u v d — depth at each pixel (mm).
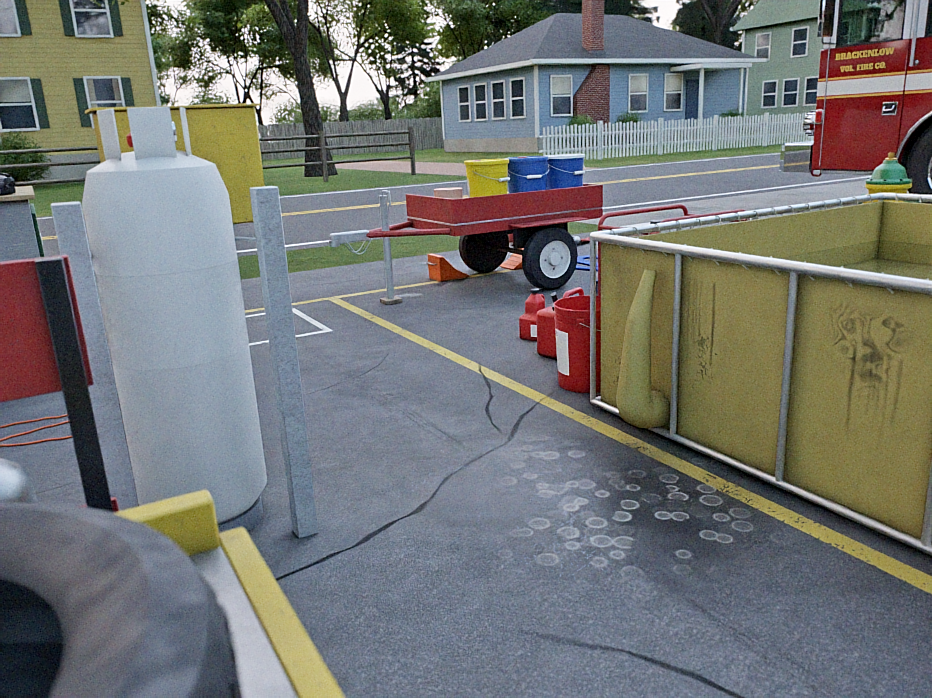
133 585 594
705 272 2459
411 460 2685
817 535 2083
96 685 491
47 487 2616
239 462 2160
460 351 3963
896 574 1892
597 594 1873
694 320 2540
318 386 3524
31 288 1250
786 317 2218
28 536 689
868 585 1855
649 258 2675
